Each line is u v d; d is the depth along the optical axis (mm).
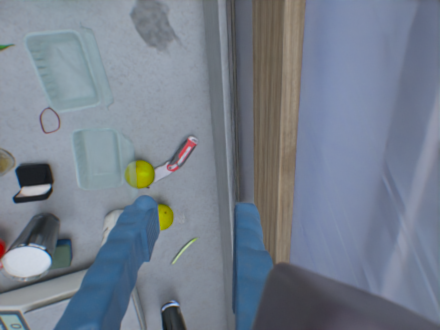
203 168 709
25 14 463
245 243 167
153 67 571
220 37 505
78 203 619
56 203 601
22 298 600
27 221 592
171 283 817
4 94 493
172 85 599
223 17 493
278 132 459
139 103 587
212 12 515
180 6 547
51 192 555
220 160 661
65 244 619
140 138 617
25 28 469
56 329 114
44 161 560
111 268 148
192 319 913
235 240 174
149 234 196
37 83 505
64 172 583
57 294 606
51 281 643
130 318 683
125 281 154
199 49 592
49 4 469
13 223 583
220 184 705
